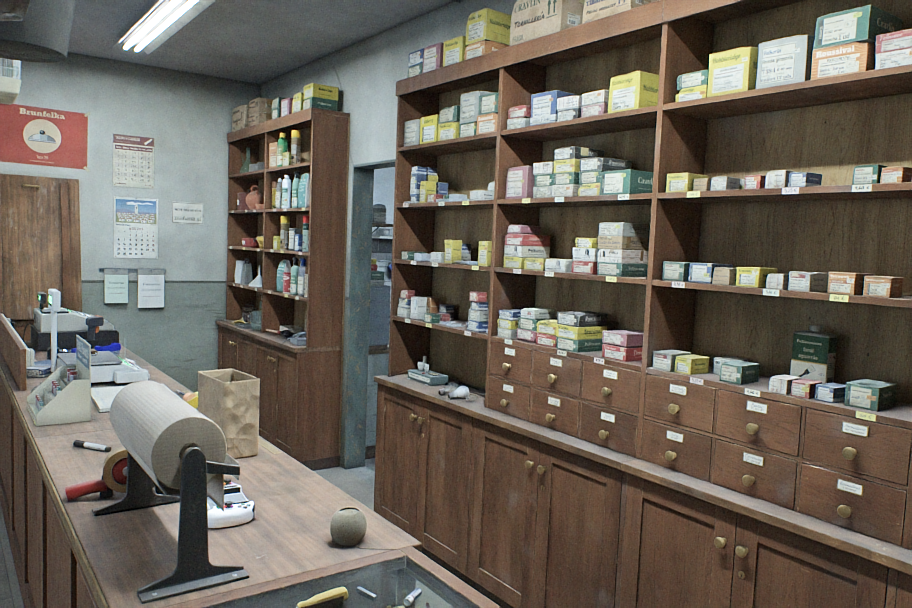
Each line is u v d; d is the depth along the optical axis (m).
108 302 5.630
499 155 3.177
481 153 3.693
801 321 2.337
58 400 2.482
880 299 1.900
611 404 2.662
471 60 3.302
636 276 2.717
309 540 1.615
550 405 2.927
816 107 2.288
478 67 3.260
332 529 1.593
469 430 3.265
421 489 3.598
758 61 2.186
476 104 3.371
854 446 1.957
